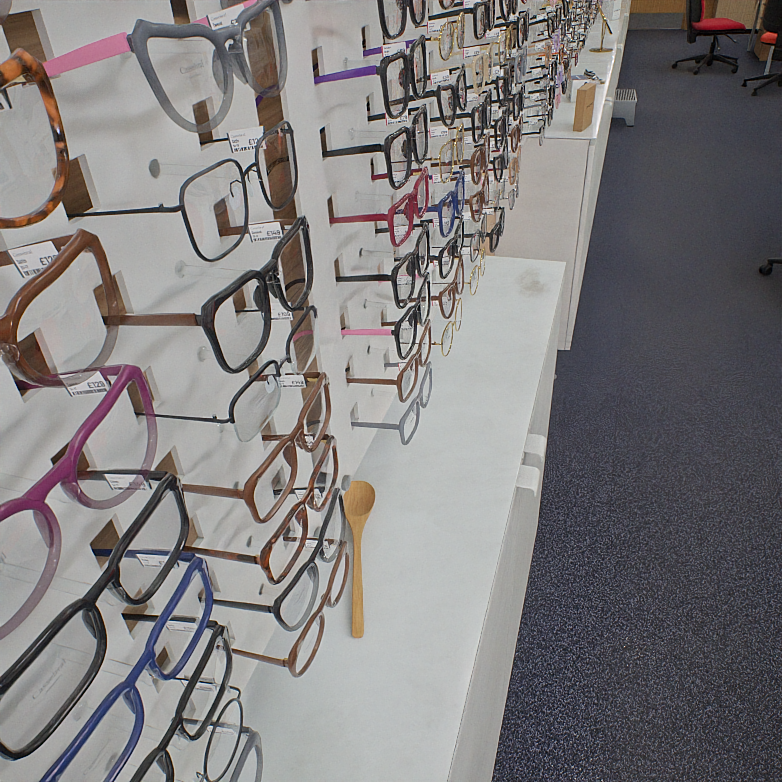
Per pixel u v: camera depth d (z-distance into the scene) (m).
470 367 1.079
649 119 5.699
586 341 2.885
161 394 0.409
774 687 1.595
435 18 0.838
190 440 0.447
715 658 1.663
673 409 2.475
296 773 0.580
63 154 0.233
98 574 0.375
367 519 0.819
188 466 0.449
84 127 0.321
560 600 1.823
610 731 1.530
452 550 0.773
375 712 0.621
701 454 2.269
